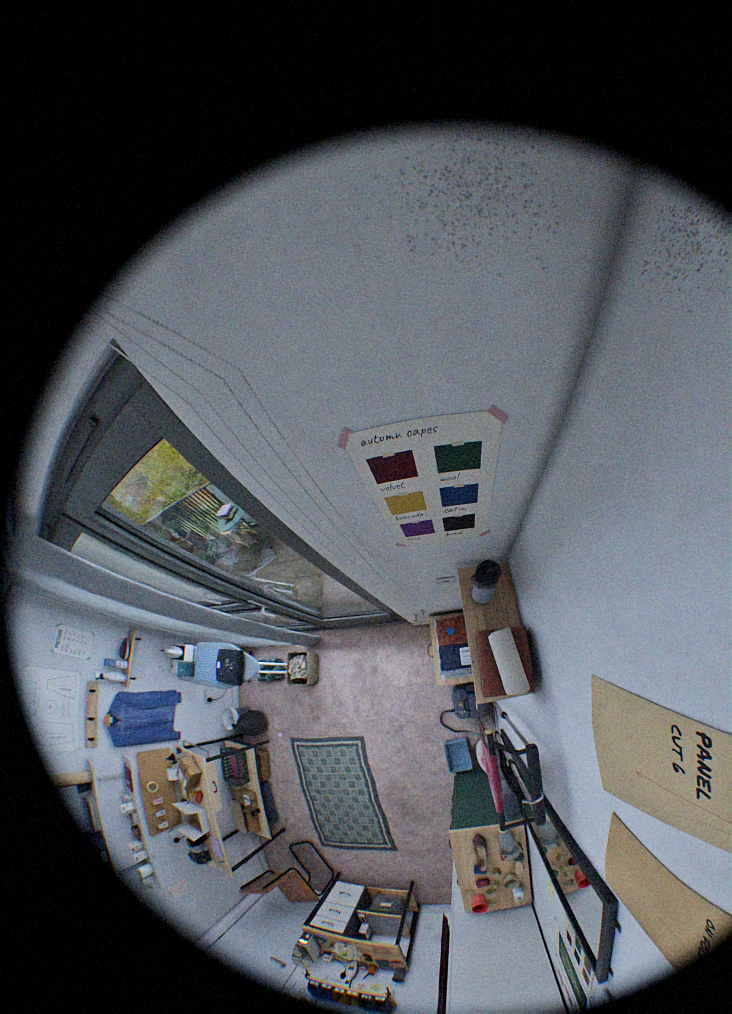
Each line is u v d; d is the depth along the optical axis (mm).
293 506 442
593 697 347
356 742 1679
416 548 734
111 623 535
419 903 858
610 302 125
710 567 133
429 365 235
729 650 110
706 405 95
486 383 269
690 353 83
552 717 549
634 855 135
